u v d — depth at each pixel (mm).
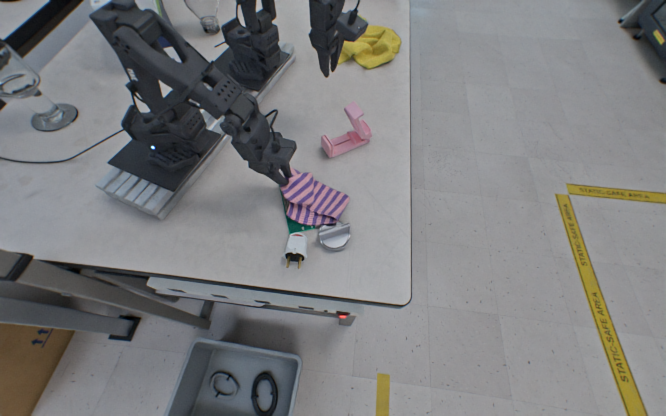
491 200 1522
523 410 1079
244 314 1214
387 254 506
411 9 2412
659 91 1963
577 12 2423
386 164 602
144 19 329
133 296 659
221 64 674
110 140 614
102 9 326
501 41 2220
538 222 1465
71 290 509
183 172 523
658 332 1229
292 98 691
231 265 489
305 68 747
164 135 492
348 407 1066
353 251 508
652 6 2085
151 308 728
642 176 1621
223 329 1184
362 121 611
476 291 1287
